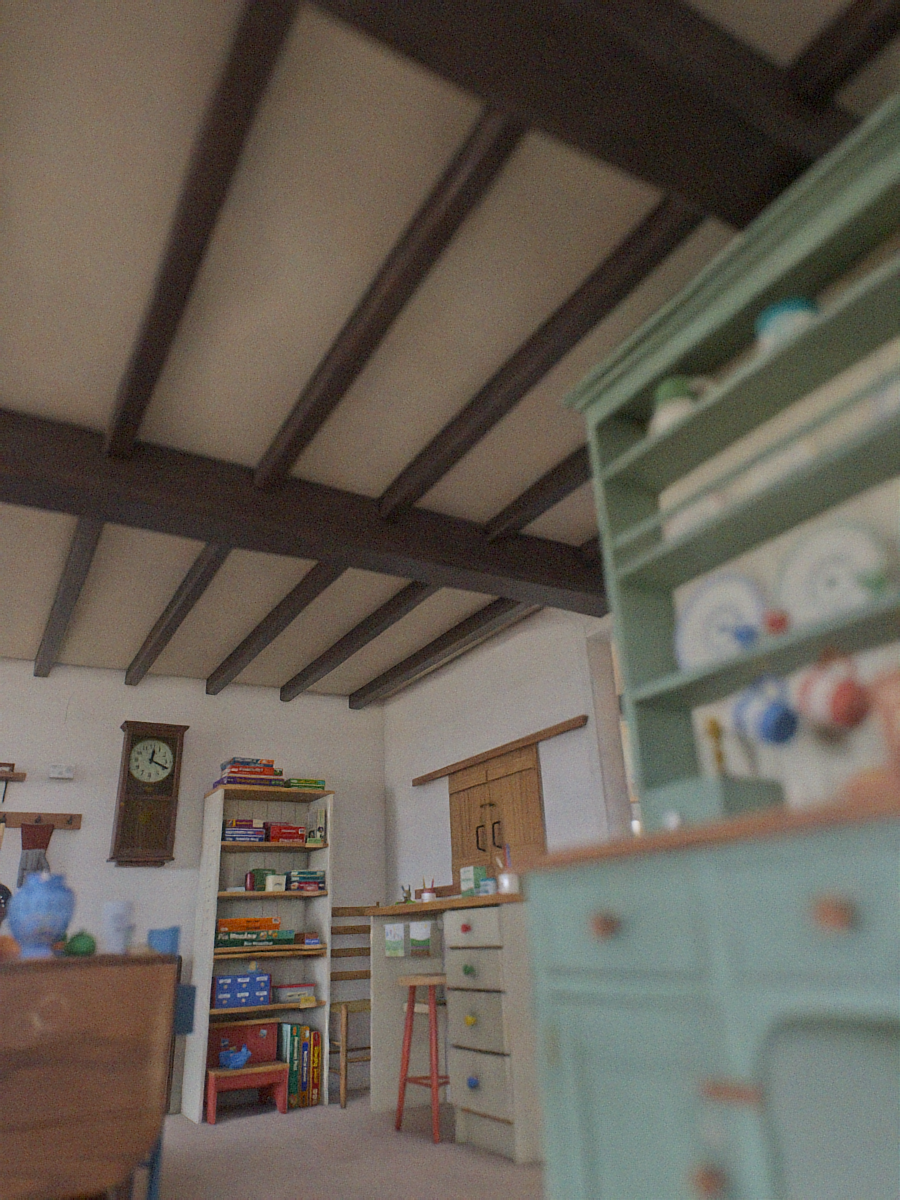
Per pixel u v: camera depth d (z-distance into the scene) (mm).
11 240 1824
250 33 1344
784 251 1513
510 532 3060
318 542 2790
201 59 1469
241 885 4513
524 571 3162
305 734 5057
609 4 1226
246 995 4044
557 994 1322
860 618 1273
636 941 1187
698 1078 1053
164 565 3401
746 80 1386
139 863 4223
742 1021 1011
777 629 1447
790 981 978
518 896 3209
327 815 4598
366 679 5002
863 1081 1087
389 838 5021
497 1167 2826
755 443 1725
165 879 4358
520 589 3253
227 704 4878
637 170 1476
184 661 4551
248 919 4176
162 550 3272
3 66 1466
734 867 1058
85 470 2415
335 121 1590
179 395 2359
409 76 1513
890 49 1502
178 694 4752
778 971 977
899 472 1411
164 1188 2747
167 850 4291
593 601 3398
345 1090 3958
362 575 3574
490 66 1289
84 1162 1887
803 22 1451
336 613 3975
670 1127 1083
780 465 1648
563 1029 1292
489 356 2254
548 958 1353
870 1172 1037
